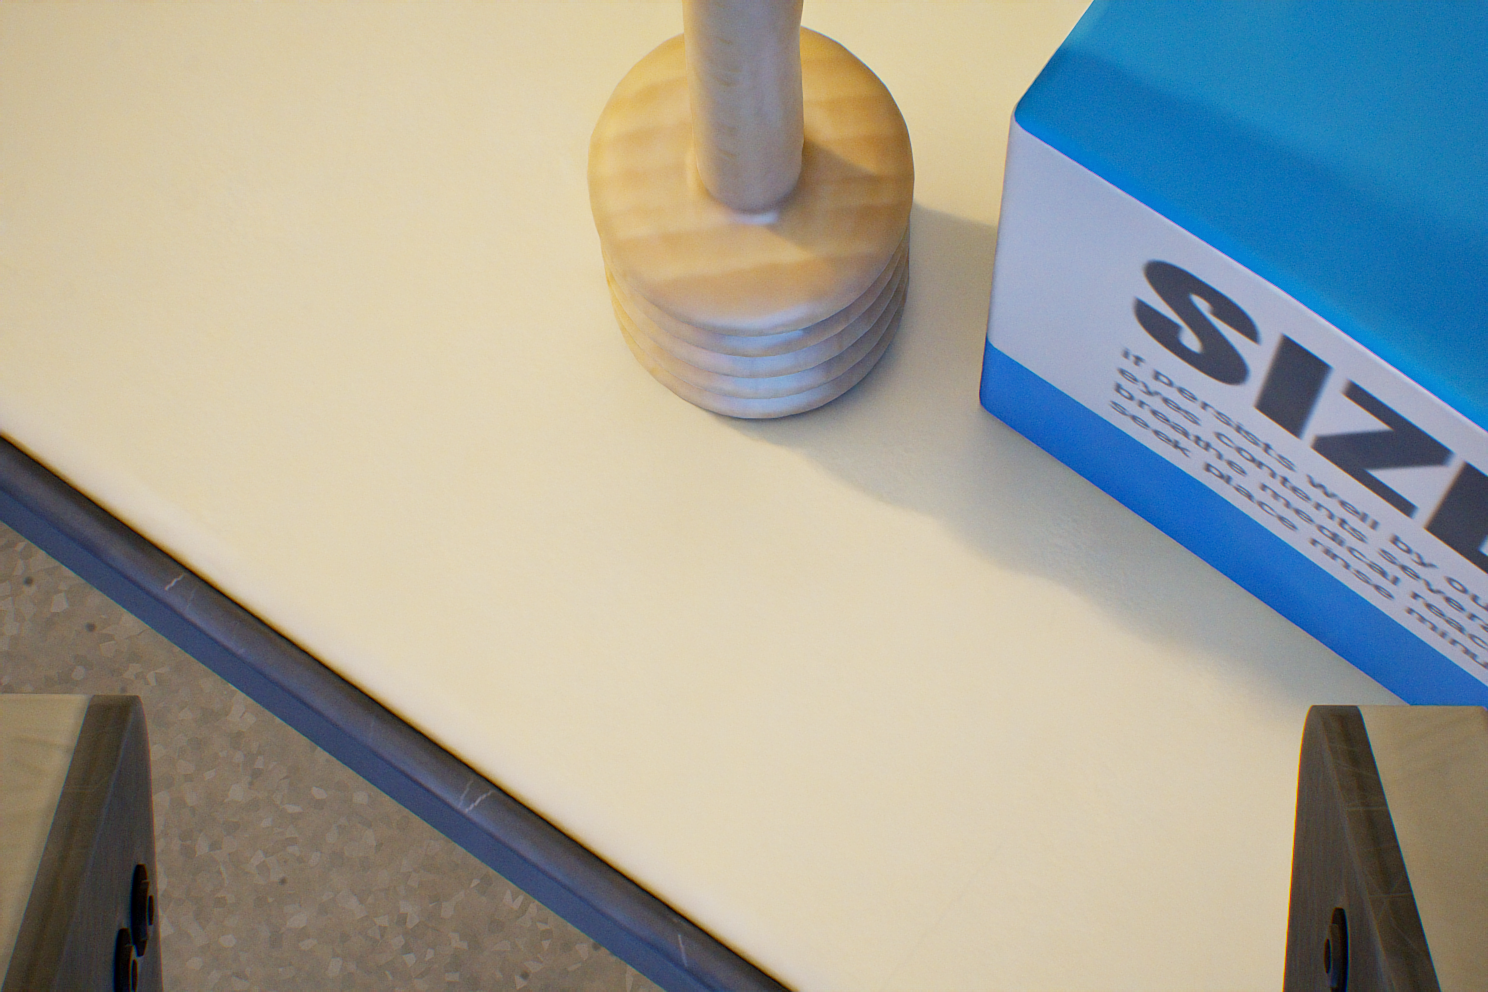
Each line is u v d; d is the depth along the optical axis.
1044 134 0.231
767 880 0.288
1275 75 0.231
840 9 0.300
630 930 0.289
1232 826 0.288
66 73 0.301
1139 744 0.289
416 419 0.295
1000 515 0.293
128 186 0.299
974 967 0.286
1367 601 0.272
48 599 1.173
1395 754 0.165
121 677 1.168
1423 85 0.230
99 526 0.295
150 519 0.295
